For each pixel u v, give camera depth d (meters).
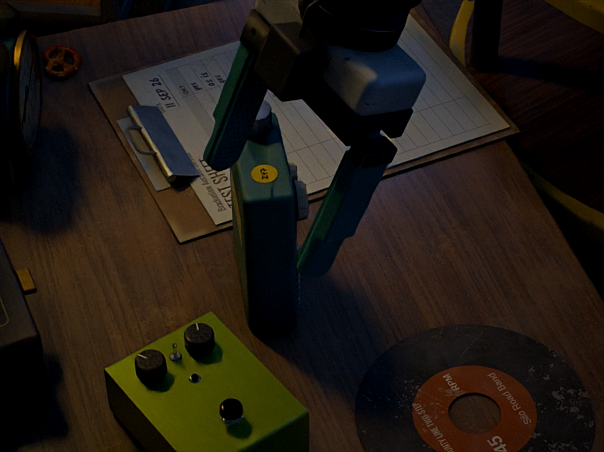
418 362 1.164
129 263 1.242
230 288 1.222
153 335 1.187
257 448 1.052
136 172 1.320
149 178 1.309
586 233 1.413
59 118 1.372
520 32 1.602
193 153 1.330
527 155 1.464
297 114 1.366
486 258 1.245
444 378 1.152
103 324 1.195
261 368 1.095
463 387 1.146
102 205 1.291
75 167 1.325
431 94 1.386
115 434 1.117
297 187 1.132
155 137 1.329
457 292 1.218
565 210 1.416
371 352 1.174
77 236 1.264
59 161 1.331
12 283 1.139
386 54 0.904
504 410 1.130
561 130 1.490
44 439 1.114
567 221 1.421
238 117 1.002
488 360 1.165
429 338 1.181
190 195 1.295
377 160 0.916
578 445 1.106
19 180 1.314
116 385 1.089
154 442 1.074
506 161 1.329
